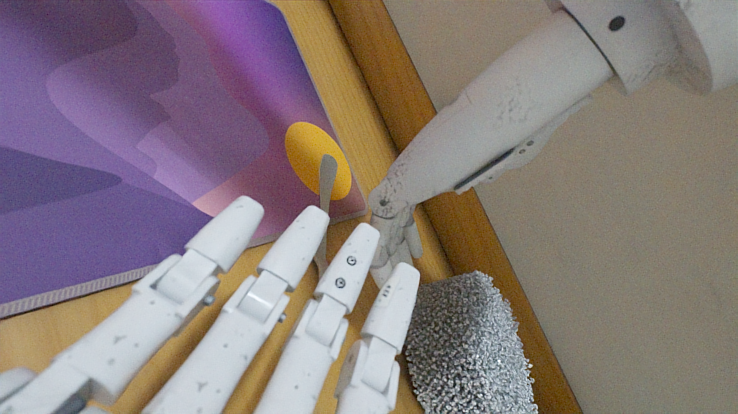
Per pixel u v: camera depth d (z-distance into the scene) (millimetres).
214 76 216
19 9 141
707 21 74
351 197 285
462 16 364
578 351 346
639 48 89
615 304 320
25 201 116
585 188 320
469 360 215
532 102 100
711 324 280
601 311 328
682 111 271
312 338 83
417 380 246
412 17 399
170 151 168
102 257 127
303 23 361
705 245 275
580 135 316
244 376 154
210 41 227
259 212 95
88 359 56
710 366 285
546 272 353
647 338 309
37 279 111
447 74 384
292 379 72
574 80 96
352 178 300
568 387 343
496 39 347
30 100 130
